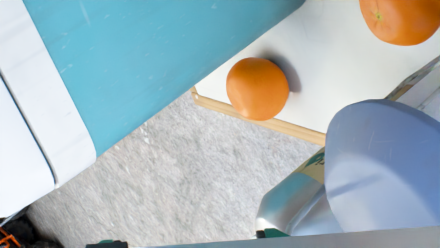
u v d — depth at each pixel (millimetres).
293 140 2641
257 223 548
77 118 550
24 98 524
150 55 578
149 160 3858
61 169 553
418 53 607
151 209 4269
